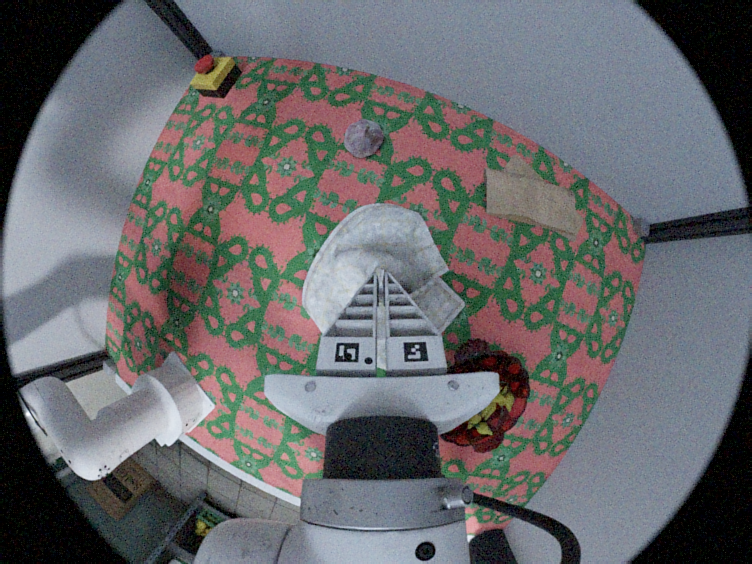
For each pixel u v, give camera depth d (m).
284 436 0.374
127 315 0.377
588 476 0.276
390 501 0.070
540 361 0.362
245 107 0.364
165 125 0.368
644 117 0.161
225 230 0.368
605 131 0.232
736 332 0.105
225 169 0.367
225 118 0.365
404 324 0.167
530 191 0.333
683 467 0.110
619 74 0.139
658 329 0.274
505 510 0.080
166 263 0.372
